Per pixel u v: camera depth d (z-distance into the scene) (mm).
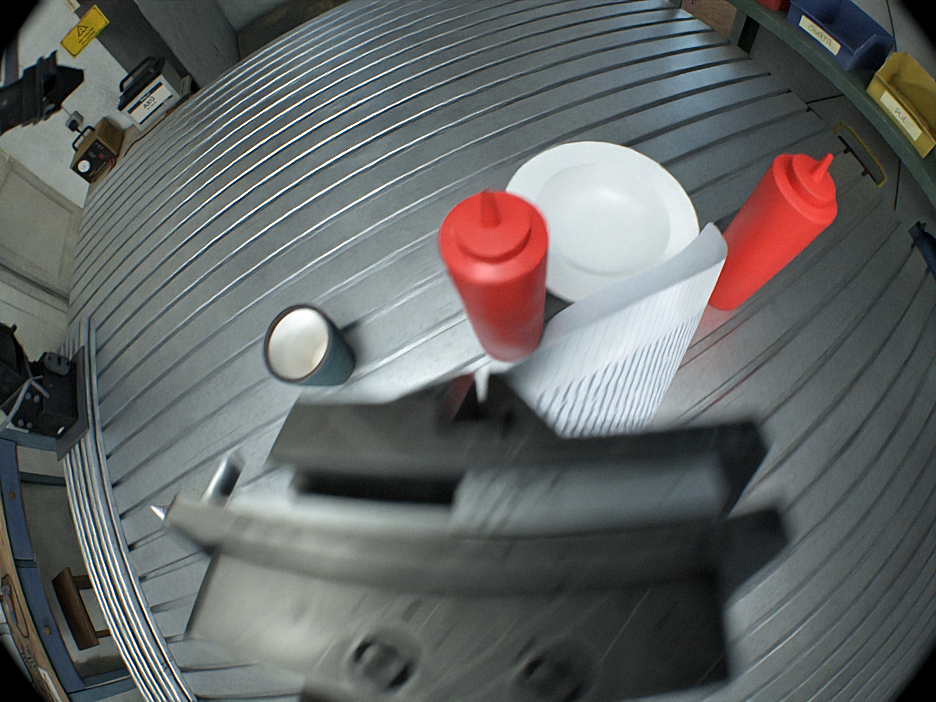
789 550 252
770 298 321
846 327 286
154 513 340
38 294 1317
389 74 469
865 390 264
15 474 625
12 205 1090
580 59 429
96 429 374
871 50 256
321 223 405
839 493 245
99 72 717
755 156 354
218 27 1717
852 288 294
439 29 493
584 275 304
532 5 489
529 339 283
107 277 470
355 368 350
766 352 308
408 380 340
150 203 500
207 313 398
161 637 289
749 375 296
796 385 294
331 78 491
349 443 63
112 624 273
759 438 51
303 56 534
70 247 1678
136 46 892
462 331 345
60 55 511
